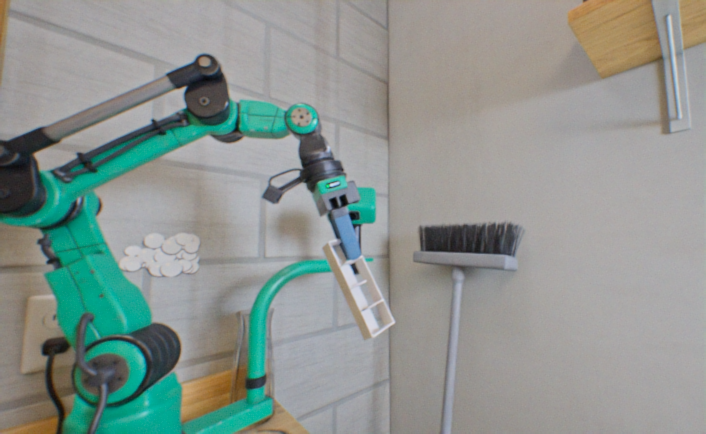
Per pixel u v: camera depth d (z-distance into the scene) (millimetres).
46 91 471
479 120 737
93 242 328
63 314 294
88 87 504
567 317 569
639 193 499
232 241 642
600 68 512
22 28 458
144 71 558
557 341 580
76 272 302
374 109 958
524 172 646
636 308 494
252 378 445
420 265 858
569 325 566
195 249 594
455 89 798
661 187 479
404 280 904
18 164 278
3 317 428
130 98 295
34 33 466
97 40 517
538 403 600
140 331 316
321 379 766
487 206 708
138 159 322
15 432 416
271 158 715
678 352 454
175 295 567
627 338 501
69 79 489
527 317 625
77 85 495
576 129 575
